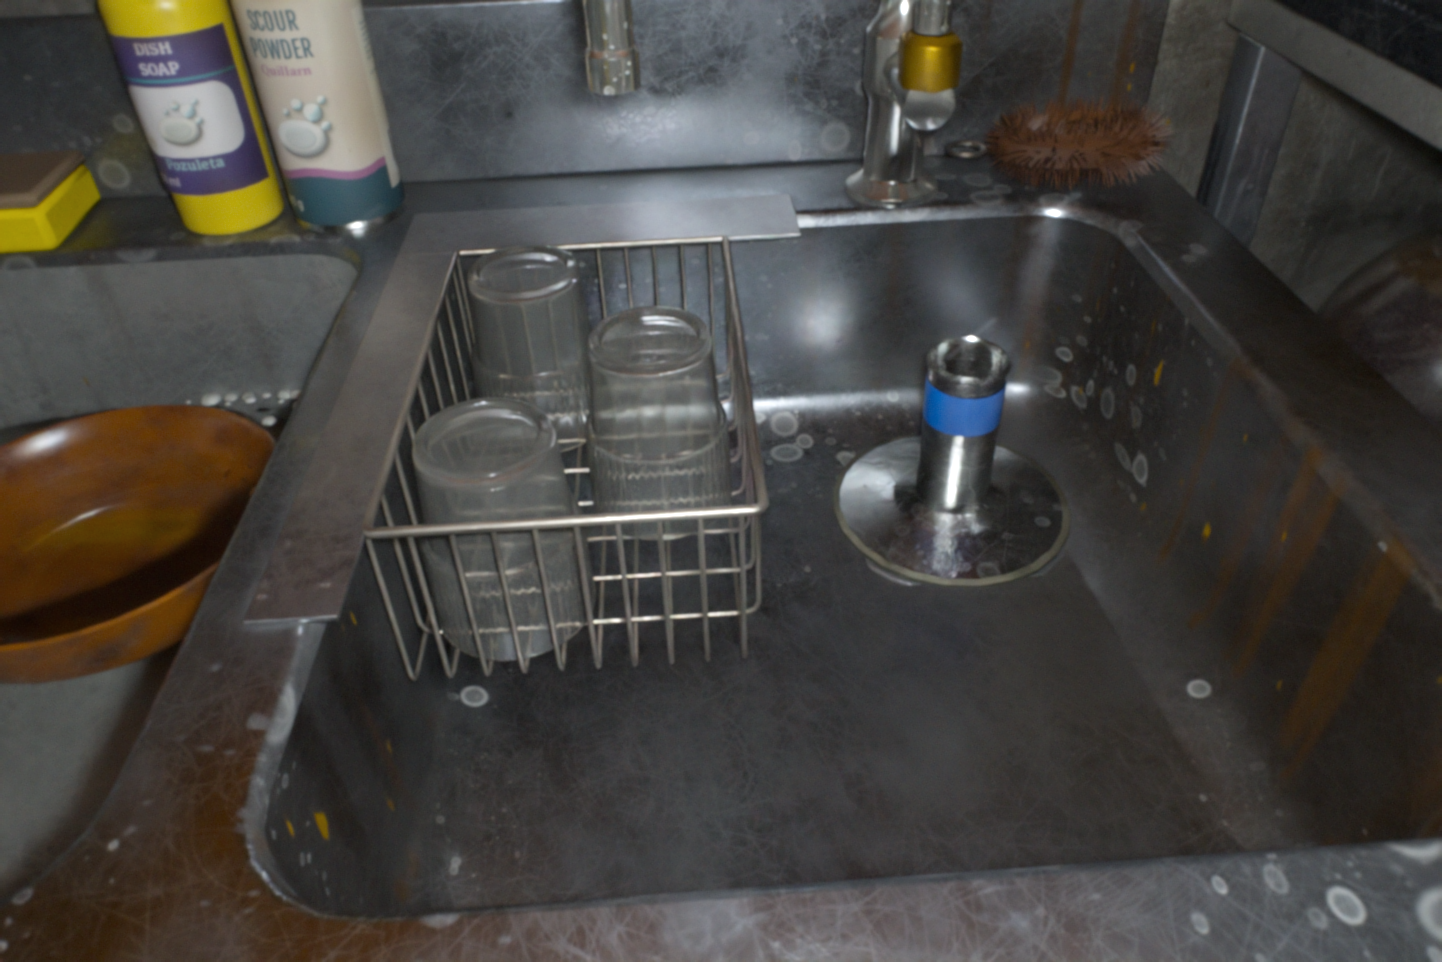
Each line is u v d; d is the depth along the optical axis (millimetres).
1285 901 246
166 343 587
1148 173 582
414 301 492
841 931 243
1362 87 477
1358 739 367
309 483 382
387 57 570
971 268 589
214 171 539
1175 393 491
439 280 509
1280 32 537
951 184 589
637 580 449
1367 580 360
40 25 550
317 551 352
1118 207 558
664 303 591
